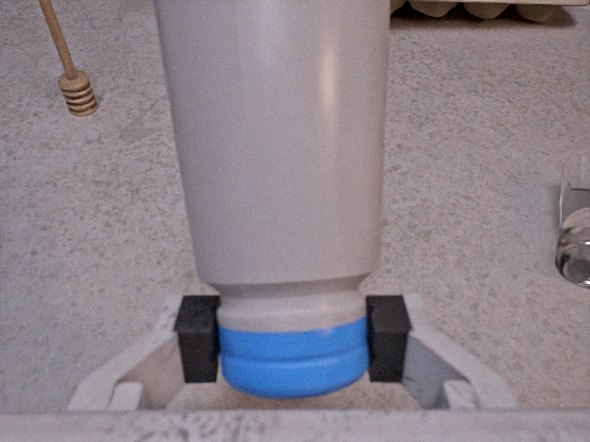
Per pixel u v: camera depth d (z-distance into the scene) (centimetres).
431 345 11.9
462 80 40.0
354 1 11.0
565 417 9.1
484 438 8.7
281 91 10.6
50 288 27.2
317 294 11.6
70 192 31.4
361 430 8.8
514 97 38.8
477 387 10.7
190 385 24.2
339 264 11.2
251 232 10.9
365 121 11.4
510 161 34.4
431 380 12.1
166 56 12.0
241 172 10.8
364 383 24.5
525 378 24.9
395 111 37.3
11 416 9.2
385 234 30.2
